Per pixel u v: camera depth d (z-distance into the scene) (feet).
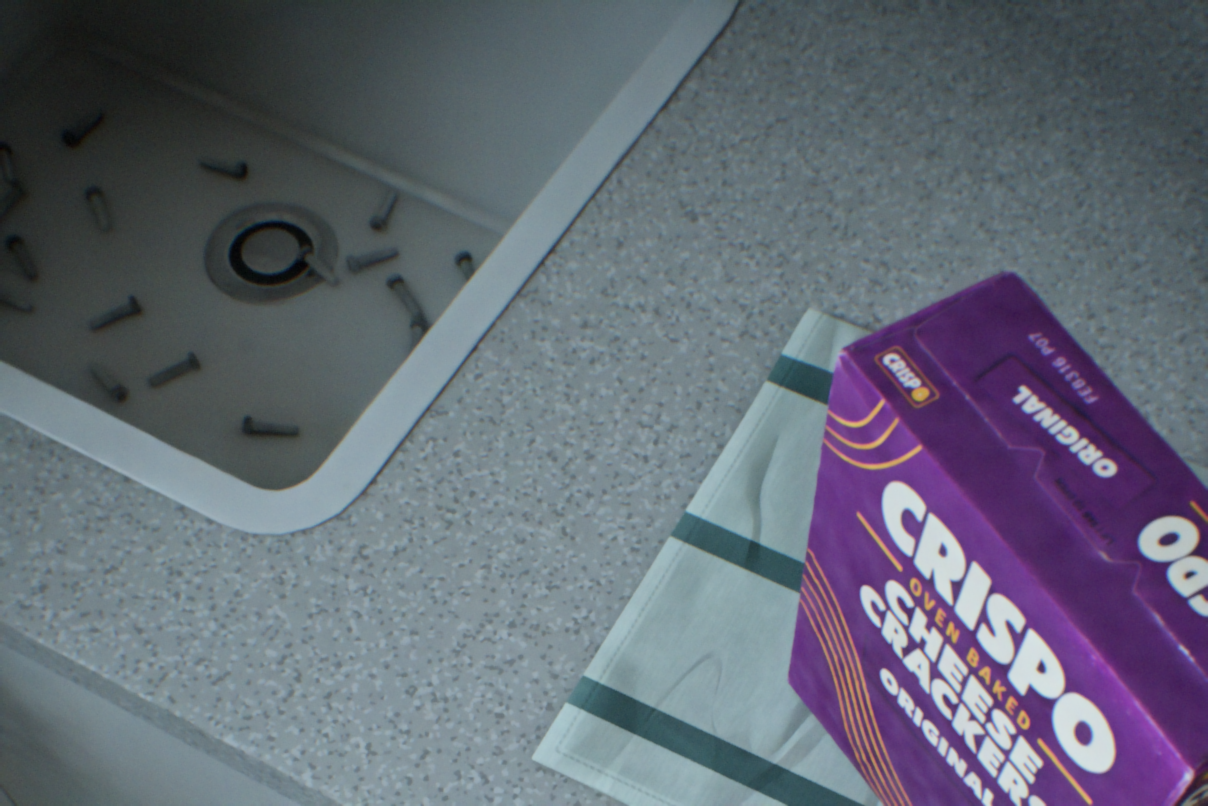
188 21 3.574
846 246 2.590
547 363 2.494
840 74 2.738
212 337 3.458
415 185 3.617
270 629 2.305
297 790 2.252
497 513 2.385
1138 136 2.687
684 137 2.679
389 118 3.497
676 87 2.720
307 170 3.646
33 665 2.668
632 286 2.555
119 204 3.602
